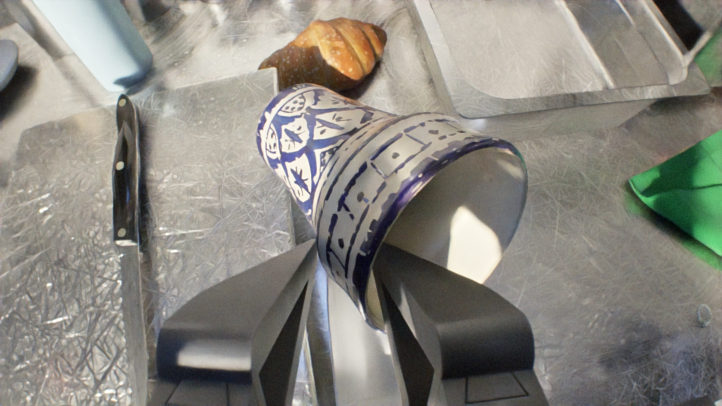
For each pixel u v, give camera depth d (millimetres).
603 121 344
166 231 253
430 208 180
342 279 125
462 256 168
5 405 200
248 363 66
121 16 349
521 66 408
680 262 318
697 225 312
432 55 359
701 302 301
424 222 180
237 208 259
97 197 264
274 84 300
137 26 451
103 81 389
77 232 253
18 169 276
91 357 218
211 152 277
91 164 276
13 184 270
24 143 287
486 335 70
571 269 320
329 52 355
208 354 66
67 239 251
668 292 307
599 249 326
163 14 457
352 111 158
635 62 354
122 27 354
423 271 103
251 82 302
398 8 447
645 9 324
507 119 306
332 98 178
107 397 208
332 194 124
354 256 113
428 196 181
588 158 363
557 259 324
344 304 289
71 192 266
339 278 128
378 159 118
